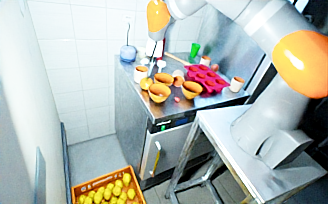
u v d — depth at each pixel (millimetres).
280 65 494
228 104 1068
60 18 960
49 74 1112
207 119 780
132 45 1273
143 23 1212
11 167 336
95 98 1400
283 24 470
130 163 1331
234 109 886
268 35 500
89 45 1124
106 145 1638
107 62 1259
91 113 1473
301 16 464
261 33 513
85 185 1079
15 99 430
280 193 551
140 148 1031
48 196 576
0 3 412
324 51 419
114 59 1240
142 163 1053
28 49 691
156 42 968
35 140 544
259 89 1151
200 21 1443
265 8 481
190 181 1361
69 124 1431
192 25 1428
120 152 1606
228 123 785
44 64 1062
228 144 680
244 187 583
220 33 1278
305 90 466
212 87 1007
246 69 1139
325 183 1769
